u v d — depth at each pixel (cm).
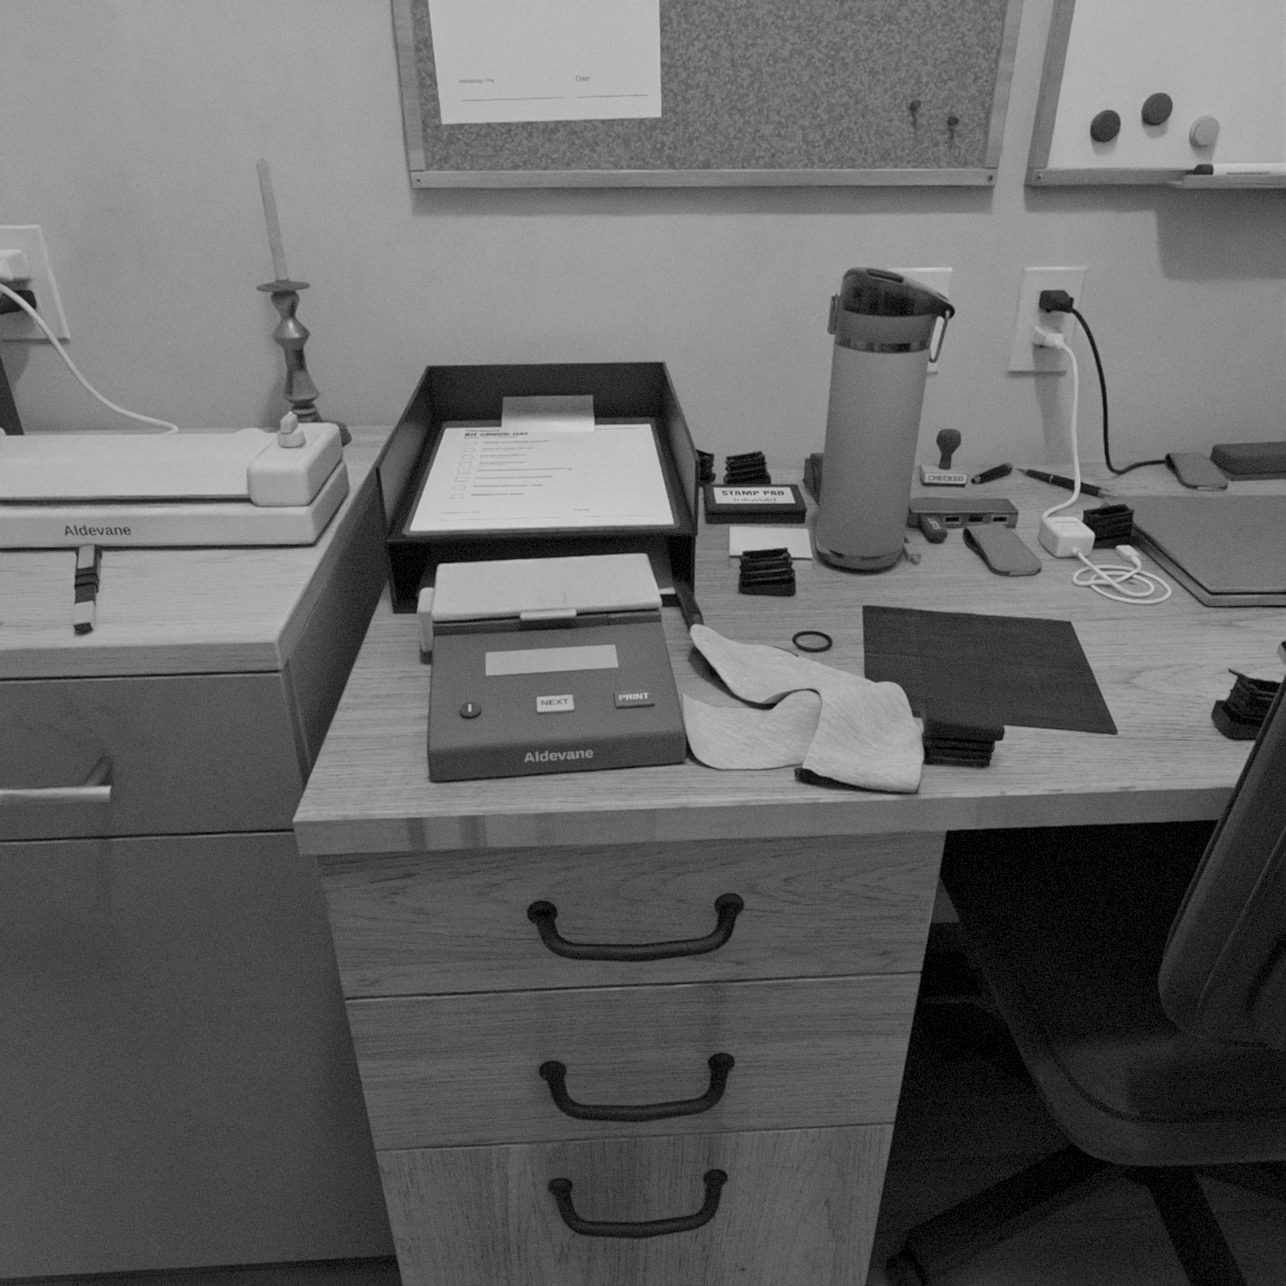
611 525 83.5
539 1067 76.4
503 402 108.2
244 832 77.0
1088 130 103.3
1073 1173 106.1
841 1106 80.6
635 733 64.9
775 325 112.0
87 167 100.7
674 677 76.2
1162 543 93.4
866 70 99.5
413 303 108.7
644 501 88.2
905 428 85.6
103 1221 98.0
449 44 96.3
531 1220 85.4
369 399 113.3
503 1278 89.2
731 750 67.4
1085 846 101.6
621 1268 89.5
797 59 98.7
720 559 95.2
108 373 110.3
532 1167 82.0
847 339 83.3
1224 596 85.6
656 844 66.7
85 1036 85.9
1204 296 113.2
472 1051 75.1
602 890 68.3
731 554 93.2
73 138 99.4
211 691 70.6
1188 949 64.8
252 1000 85.1
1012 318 113.2
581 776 65.3
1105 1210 115.9
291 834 77.0
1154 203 108.2
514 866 66.9
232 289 106.9
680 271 108.7
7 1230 97.8
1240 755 67.3
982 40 98.9
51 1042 86.0
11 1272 101.0
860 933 71.6
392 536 82.4
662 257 107.9
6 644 68.3
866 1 96.7
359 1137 94.3
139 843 76.6
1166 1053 80.4
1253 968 62.8
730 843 67.0
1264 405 119.8
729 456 111.1
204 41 96.2
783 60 98.7
